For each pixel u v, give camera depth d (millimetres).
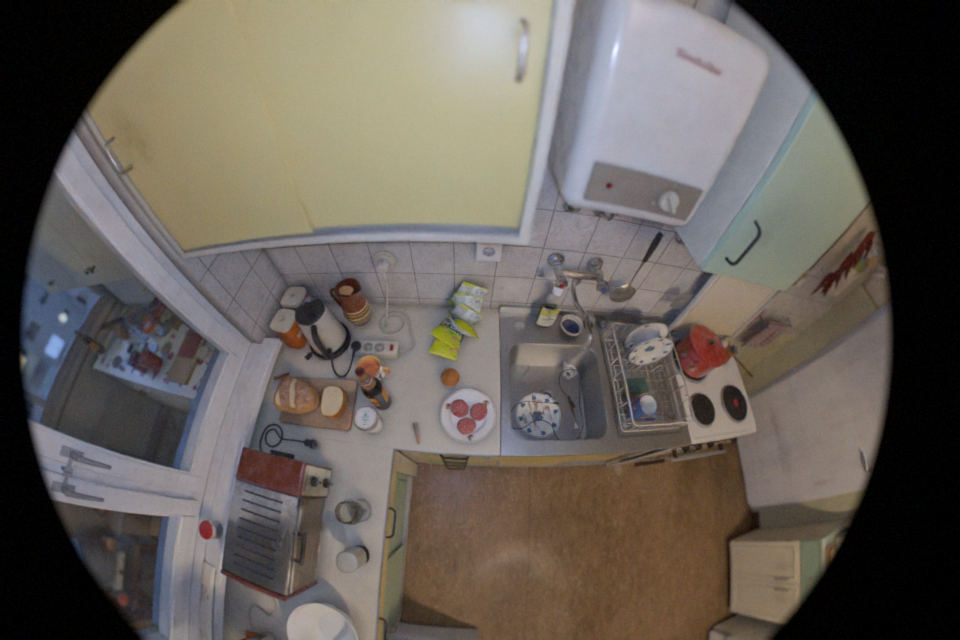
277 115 302
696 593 1012
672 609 991
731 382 972
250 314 869
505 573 1259
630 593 1110
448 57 252
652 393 945
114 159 242
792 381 1098
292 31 199
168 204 392
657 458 1239
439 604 1163
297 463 643
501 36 223
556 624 1063
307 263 976
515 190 426
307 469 656
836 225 258
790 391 1106
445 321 1058
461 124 335
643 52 217
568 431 1048
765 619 554
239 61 207
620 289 905
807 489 802
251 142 322
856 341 625
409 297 1138
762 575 741
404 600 1171
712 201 420
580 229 784
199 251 516
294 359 1047
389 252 924
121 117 200
